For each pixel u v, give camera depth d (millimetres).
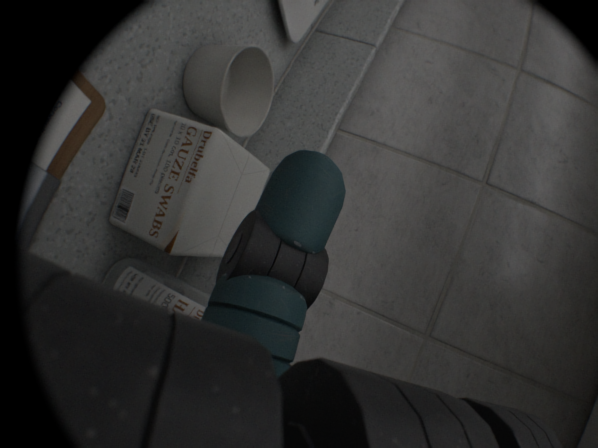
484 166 350
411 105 372
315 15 339
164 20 182
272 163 347
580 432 287
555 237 328
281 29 318
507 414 52
